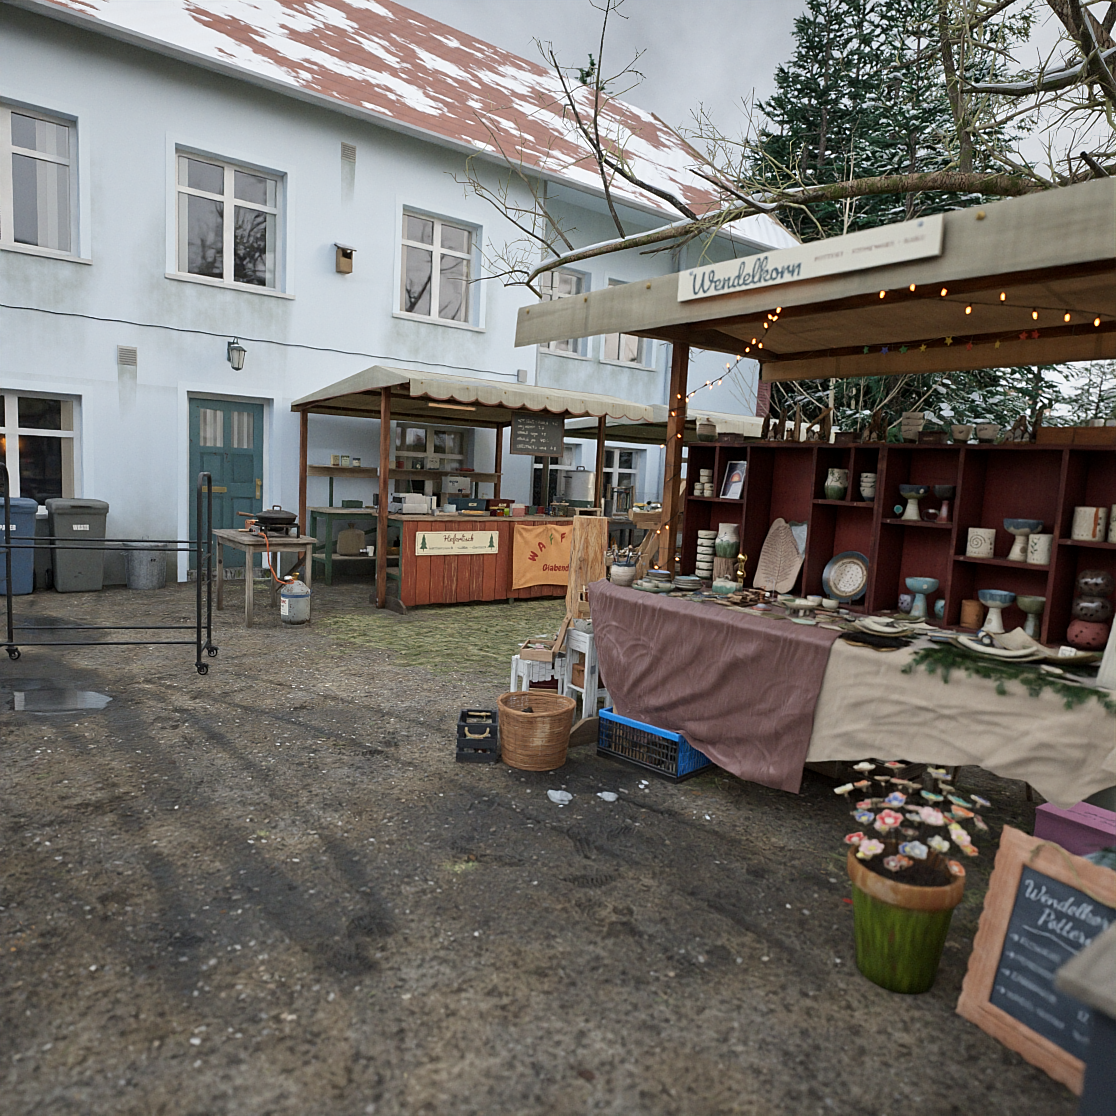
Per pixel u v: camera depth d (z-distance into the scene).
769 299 2.630
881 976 2.242
